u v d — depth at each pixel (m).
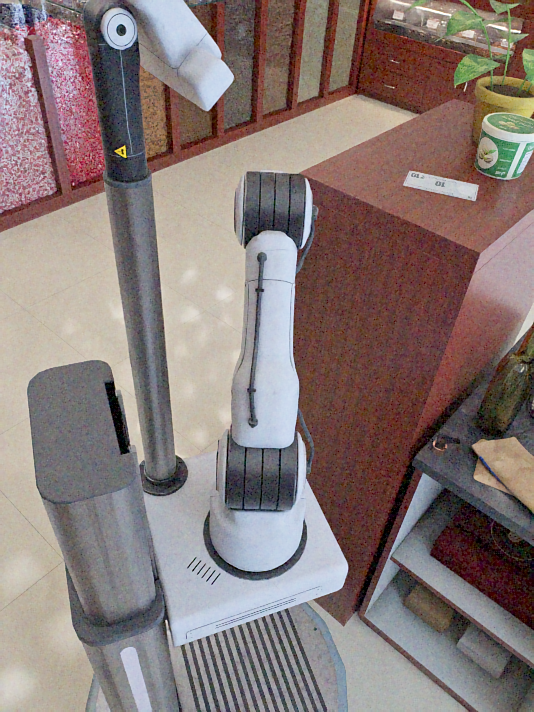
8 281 2.953
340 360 1.183
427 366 1.033
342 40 4.820
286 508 0.799
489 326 1.178
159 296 0.738
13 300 2.847
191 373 2.552
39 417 0.643
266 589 0.879
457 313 0.934
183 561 0.903
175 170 3.959
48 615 1.764
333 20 4.530
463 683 1.601
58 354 2.589
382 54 4.892
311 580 0.897
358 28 4.869
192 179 3.878
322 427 1.342
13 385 2.438
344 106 5.026
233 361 2.623
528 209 0.962
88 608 0.742
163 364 0.815
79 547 0.631
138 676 0.891
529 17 4.006
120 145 0.588
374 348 1.100
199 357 2.629
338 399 1.251
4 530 1.958
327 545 0.937
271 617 1.538
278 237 0.742
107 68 0.538
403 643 1.670
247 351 0.763
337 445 1.338
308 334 1.211
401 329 1.031
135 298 0.718
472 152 1.118
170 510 0.967
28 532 1.958
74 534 0.612
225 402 2.439
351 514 1.443
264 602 0.879
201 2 3.808
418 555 1.500
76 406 0.657
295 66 4.461
